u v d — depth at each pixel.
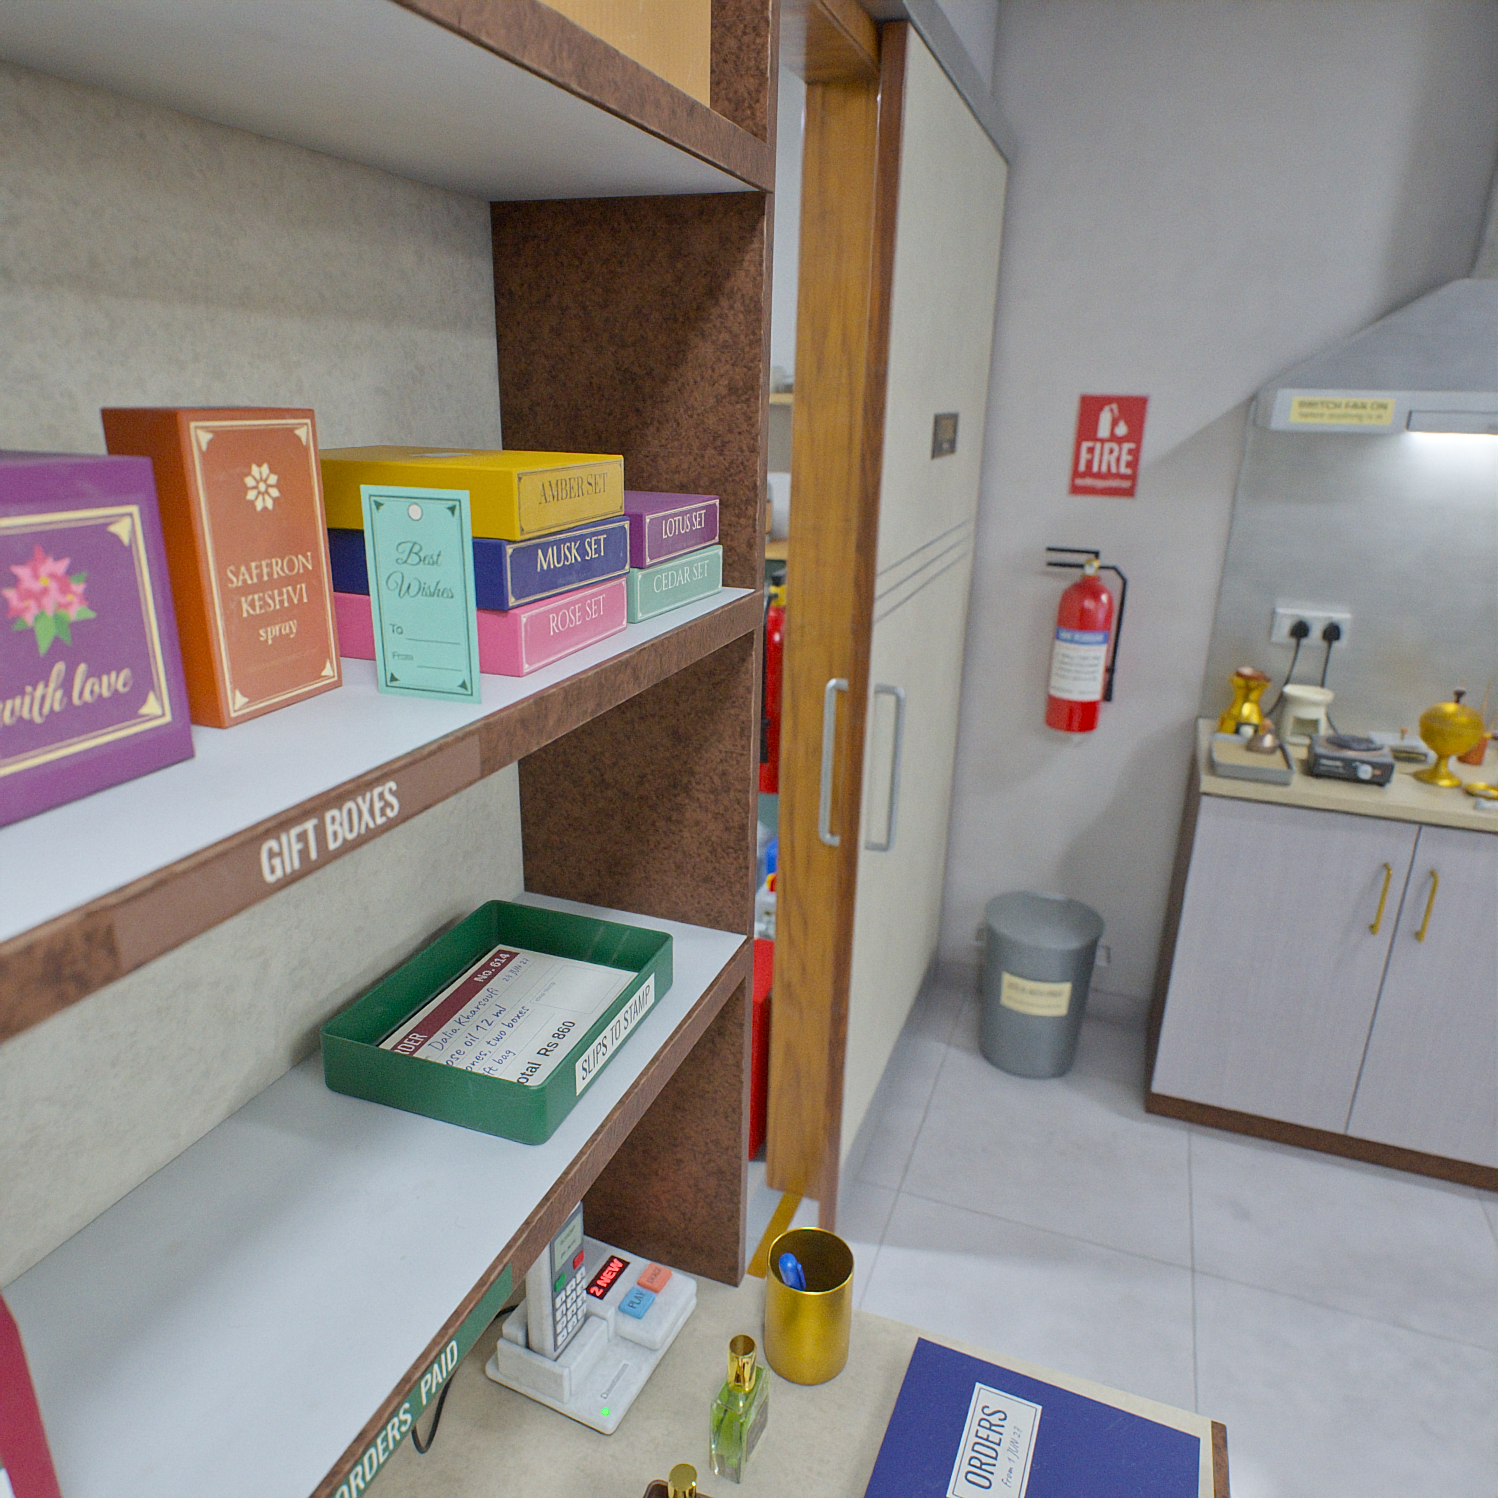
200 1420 0.436
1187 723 2.704
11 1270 0.499
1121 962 2.953
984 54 2.310
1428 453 2.351
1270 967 2.335
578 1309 0.845
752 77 0.647
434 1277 0.508
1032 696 2.820
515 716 0.460
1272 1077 2.407
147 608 0.361
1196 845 2.312
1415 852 2.164
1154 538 2.602
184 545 0.400
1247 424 2.461
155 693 0.369
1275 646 2.574
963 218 2.046
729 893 0.826
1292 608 2.537
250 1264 0.513
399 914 0.741
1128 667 2.713
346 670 0.512
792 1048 2.208
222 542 0.409
